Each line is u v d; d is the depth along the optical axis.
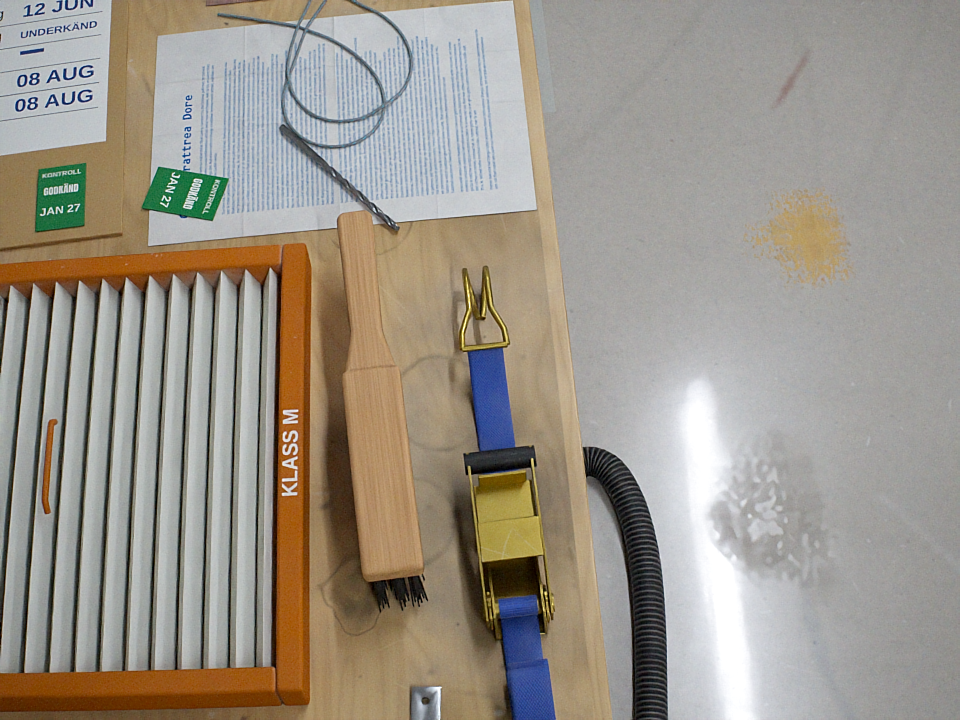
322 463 1.178
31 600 1.105
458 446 1.180
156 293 1.229
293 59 1.355
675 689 2.010
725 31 2.502
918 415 2.176
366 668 1.103
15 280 1.224
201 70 1.354
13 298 1.226
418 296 1.241
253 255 1.224
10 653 1.095
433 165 1.297
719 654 2.030
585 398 2.209
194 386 1.182
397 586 1.101
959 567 2.069
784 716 1.987
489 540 1.106
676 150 2.397
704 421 2.185
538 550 1.101
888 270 2.286
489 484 1.131
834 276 2.284
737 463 2.154
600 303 2.278
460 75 1.339
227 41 1.368
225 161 1.308
